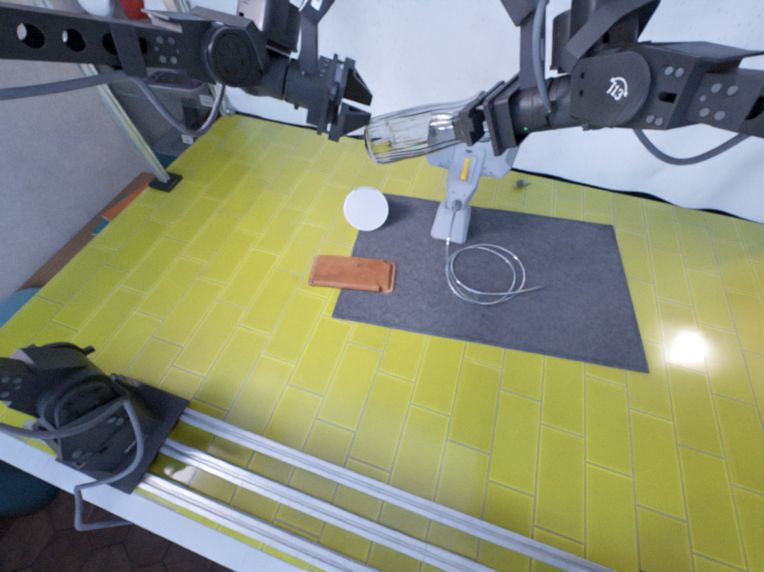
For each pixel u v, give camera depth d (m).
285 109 0.964
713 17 0.548
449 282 0.675
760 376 0.583
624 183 0.827
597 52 0.298
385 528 0.447
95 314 0.643
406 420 0.541
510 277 0.691
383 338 0.620
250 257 0.721
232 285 0.681
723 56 0.221
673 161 0.337
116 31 0.277
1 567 1.022
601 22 0.291
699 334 0.627
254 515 0.470
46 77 1.009
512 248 0.734
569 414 0.547
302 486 0.490
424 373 0.584
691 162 0.314
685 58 0.233
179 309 0.650
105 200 1.276
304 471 0.501
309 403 0.555
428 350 0.607
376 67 0.798
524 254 0.725
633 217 0.793
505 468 0.504
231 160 0.901
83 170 1.175
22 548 1.048
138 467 0.479
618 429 0.535
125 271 0.699
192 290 0.674
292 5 0.399
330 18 0.726
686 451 0.518
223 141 0.947
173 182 0.834
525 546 0.440
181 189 0.837
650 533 0.461
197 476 0.496
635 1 0.285
